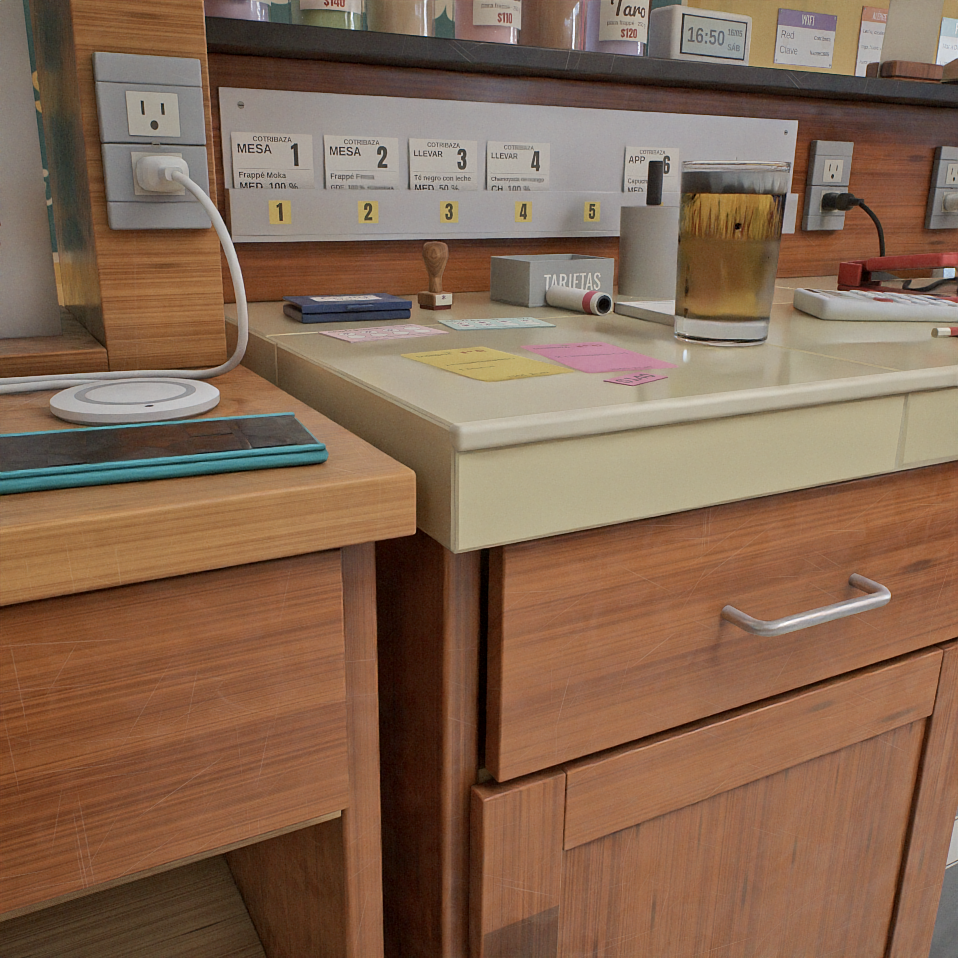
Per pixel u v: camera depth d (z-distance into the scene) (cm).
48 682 42.5
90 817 45.2
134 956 79.0
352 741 53.5
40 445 47.1
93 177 65.6
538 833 59.9
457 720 56.7
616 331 79.9
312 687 49.1
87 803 44.9
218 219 60.1
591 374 61.5
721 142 117.5
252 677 47.3
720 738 66.0
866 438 63.0
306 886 64.4
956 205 137.1
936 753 80.0
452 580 53.8
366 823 55.6
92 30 63.2
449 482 49.0
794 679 68.1
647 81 107.6
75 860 45.4
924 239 140.4
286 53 88.1
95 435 49.1
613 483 53.7
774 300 103.4
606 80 107.1
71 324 79.6
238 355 65.1
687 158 115.7
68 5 62.8
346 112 94.6
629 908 67.0
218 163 90.5
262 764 48.9
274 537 44.6
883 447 64.1
